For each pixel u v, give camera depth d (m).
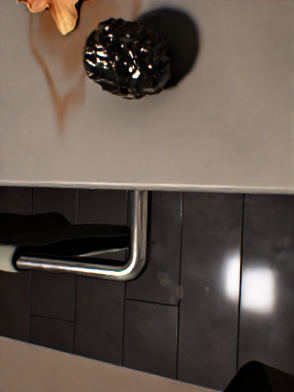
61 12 0.217
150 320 1.209
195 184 0.196
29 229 0.429
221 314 1.133
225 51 0.190
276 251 1.077
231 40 0.189
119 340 1.247
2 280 1.404
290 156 0.180
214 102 0.192
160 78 0.186
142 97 0.205
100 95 0.213
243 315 1.110
